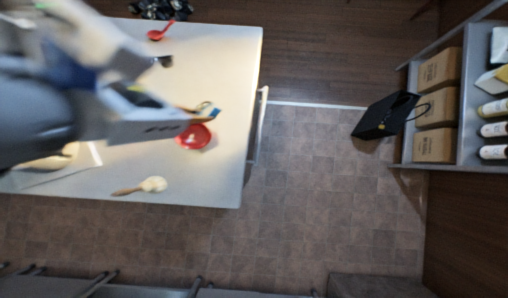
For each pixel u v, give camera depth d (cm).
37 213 138.7
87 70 10.9
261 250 137.2
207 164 56.1
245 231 138.0
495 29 88.4
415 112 126.6
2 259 136.8
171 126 18.8
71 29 8.4
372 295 111.4
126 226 138.2
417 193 139.7
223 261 136.7
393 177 140.4
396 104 127.6
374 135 123.9
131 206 139.1
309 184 140.1
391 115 127.8
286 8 148.4
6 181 55.8
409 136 126.2
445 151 103.5
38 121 9.3
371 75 145.1
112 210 138.9
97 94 12.5
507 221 93.7
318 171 140.7
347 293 111.7
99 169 56.0
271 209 139.0
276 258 136.9
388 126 122.4
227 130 56.8
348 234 137.9
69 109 11.3
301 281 135.9
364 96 144.1
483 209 104.2
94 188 55.7
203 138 55.4
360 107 143.3
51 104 9.5
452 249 117.8
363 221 138.5
